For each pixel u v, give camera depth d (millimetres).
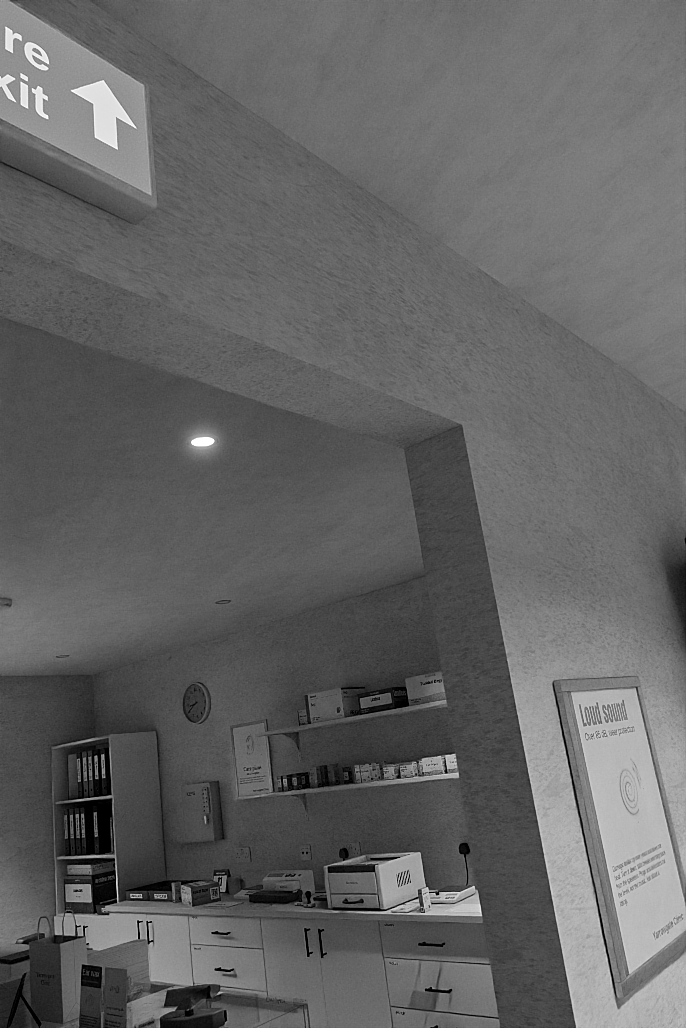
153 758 5549
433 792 4078
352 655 4557
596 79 1123
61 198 790
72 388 1789
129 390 1834
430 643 4215
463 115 1158
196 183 959
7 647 4694
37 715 5848
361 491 2770
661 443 2146
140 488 2454
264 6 947
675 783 1535
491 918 1145
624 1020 1140
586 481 1642
